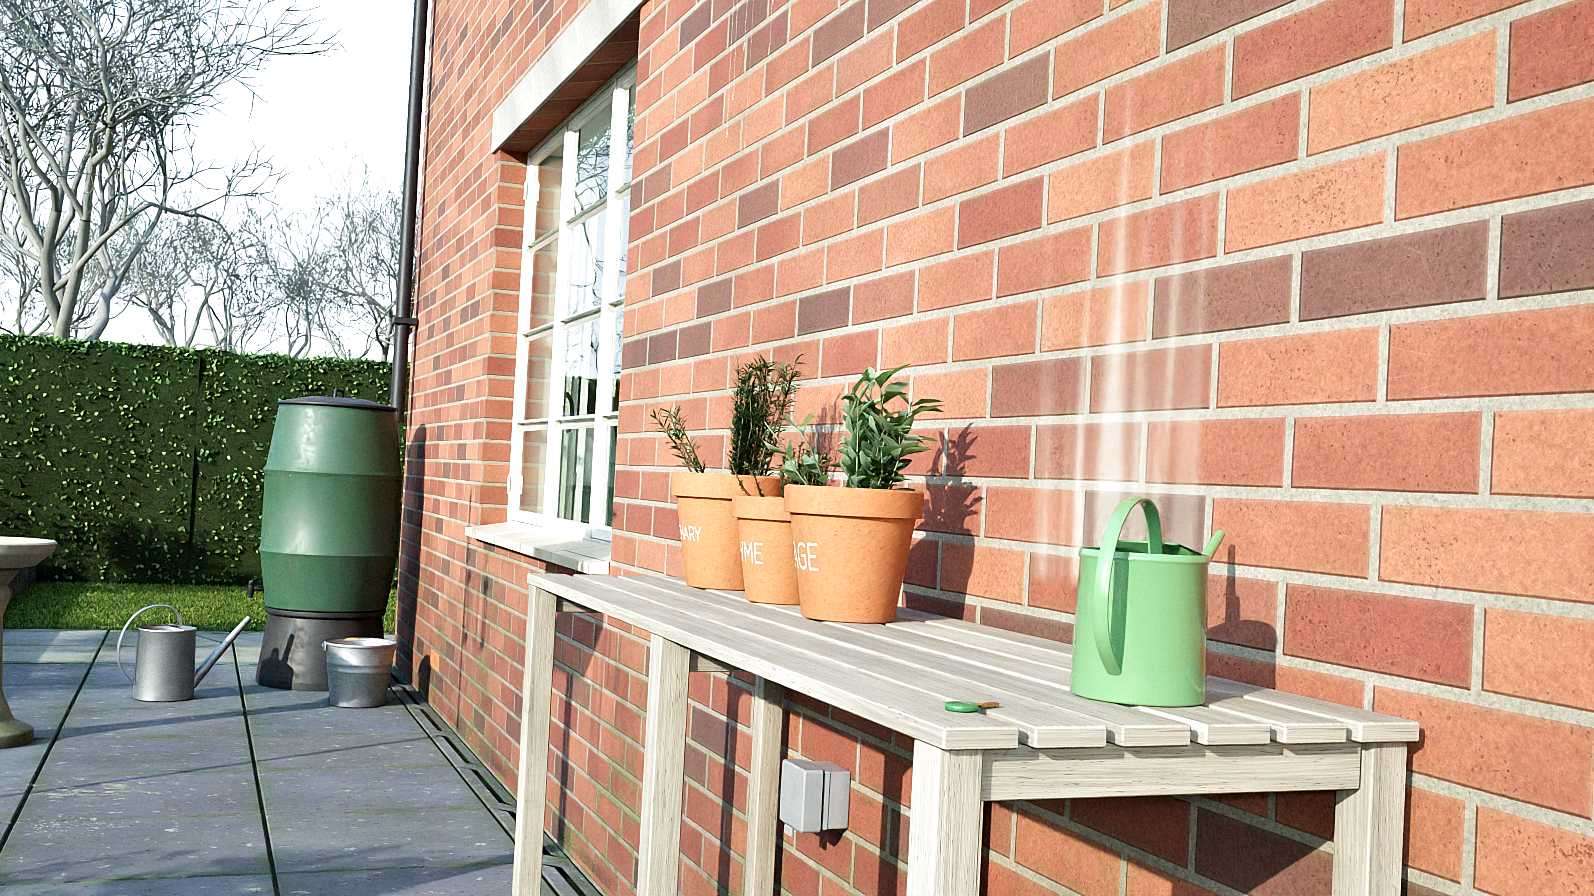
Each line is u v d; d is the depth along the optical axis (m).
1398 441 1.241
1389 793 1.182
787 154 2.607
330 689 5.866
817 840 2.315
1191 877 1.460
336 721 5.517
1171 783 1.118
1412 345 1.233
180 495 10.695
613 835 3.393
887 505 1.751
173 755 4.745
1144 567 1.190
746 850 2.600
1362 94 1.303
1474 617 1.157
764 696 2.420
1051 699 1.198
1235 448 1.436
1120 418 1.618
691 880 2.866
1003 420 1.853
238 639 7.793
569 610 2.312
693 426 3.016
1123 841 1.569
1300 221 1.368
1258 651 1.388
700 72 3.109
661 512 3.189
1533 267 1.124
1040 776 1.077
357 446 6.265
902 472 2.110
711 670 1.692
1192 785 1.125
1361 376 1.285
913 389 2.093
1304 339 1.354
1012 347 1.843
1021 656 1.504
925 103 2.109
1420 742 1.201
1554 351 1.103
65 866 3.434
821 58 2.485
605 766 3.491
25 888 3.249
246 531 10.849
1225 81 1.482
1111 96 1.670
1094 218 1.688
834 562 1.762
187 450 10.711
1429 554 1.203
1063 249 1.746
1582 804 1.059
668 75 3.330
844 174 2.366
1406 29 1.259
